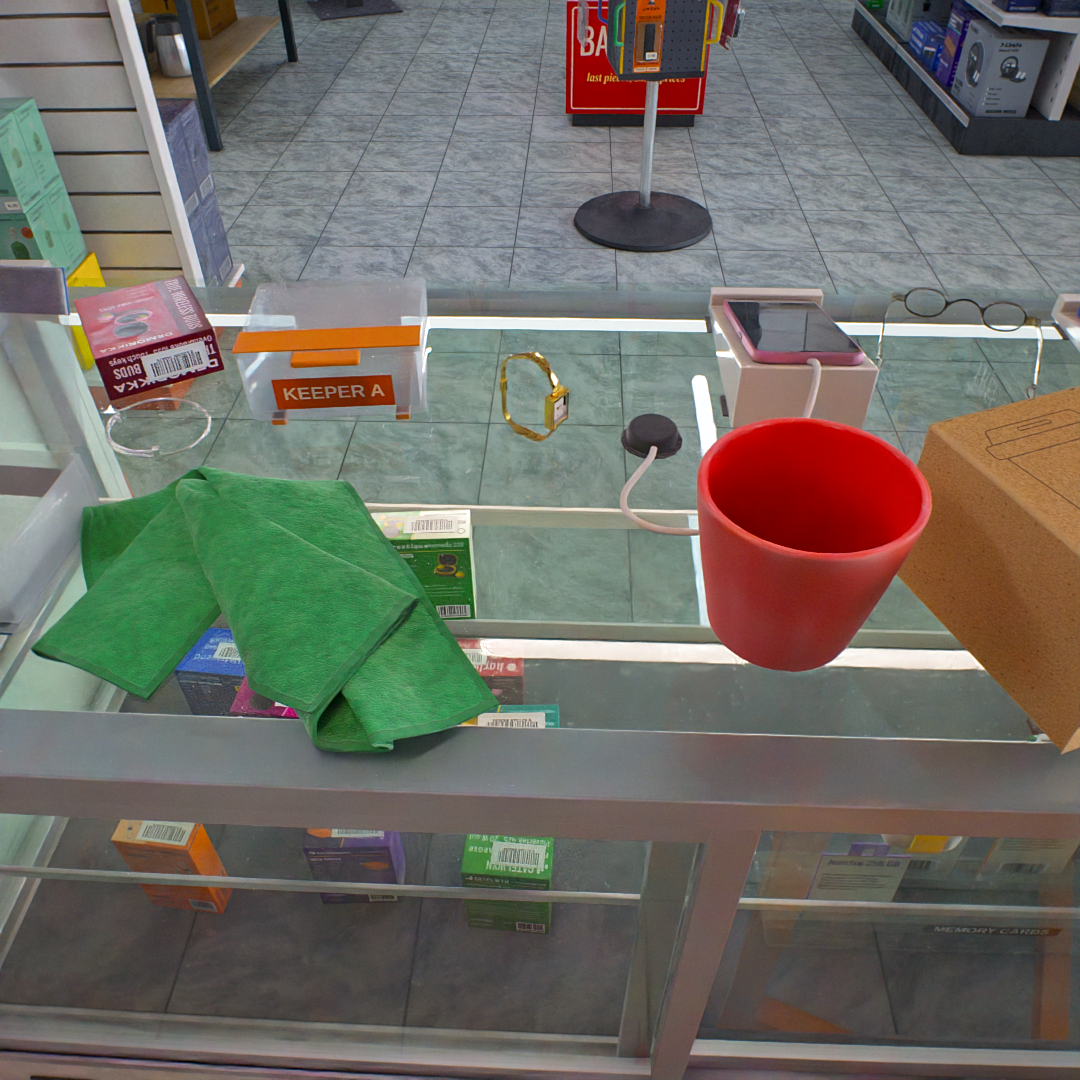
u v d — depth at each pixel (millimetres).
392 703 436
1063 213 3169
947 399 2317
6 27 1977
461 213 3205
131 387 654
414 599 491
